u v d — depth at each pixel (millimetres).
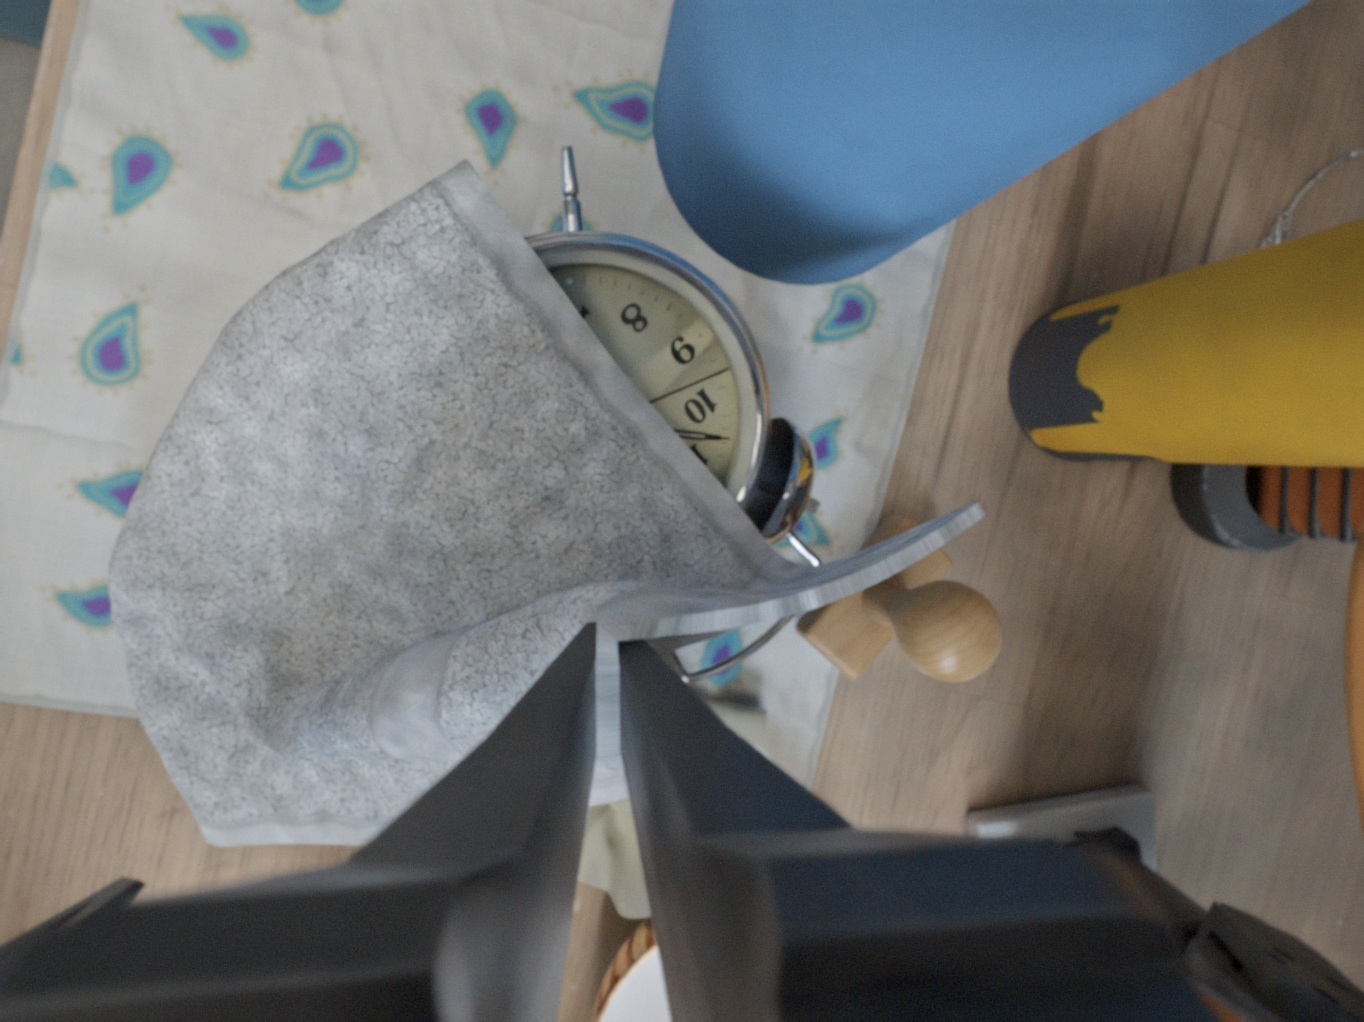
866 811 296
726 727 88
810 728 289
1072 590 302
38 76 237
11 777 250
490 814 72
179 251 245
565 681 100
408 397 187
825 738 291
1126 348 229
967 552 294
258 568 214
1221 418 202
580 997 284
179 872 260
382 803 236
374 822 238
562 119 259
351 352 184
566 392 199
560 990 90
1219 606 312
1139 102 138
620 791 242
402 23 250
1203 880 321
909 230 207
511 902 63
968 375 289
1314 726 324
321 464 198
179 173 243
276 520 213
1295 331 175
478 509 193
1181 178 296
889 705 294
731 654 282
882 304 280
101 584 249
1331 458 186
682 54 194
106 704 252
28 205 238
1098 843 289
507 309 189
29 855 252
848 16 125
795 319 275
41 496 244
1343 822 329
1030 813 296
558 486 200
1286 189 303
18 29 823
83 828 254
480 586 199
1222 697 316
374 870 55
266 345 188
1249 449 204
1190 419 212
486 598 201
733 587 224
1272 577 315
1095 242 292
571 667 104
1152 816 302
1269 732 320
